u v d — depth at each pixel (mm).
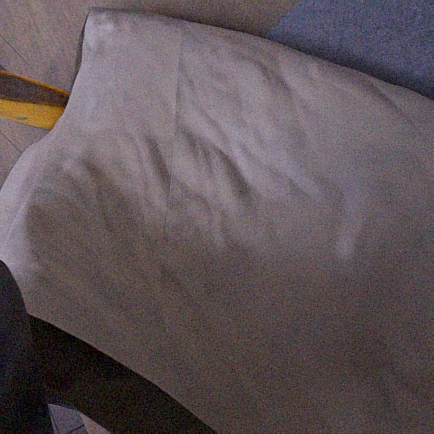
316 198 280
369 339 253
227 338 258
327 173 280
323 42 338
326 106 290
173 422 236
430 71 303
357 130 279
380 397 242
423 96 284
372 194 269
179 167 300
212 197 293
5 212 380
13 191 384
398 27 317
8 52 464
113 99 321
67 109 336
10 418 140
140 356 212
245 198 290
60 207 286
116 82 325
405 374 241
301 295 269
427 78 303
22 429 147
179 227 289
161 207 293
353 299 262
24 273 232
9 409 140
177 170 299
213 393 225
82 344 263
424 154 264
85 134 313
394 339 249
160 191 296
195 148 302
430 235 253
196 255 283
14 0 472
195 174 298
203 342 249
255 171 293
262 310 269
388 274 258
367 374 248
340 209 274
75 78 375
